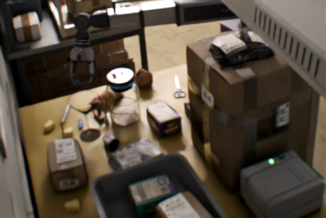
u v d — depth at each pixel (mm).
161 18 1717
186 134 1630
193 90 1431
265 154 1325
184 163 1385
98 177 1359
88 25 1706
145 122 1722
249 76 1209
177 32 4121
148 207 1266
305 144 1390
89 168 1505
